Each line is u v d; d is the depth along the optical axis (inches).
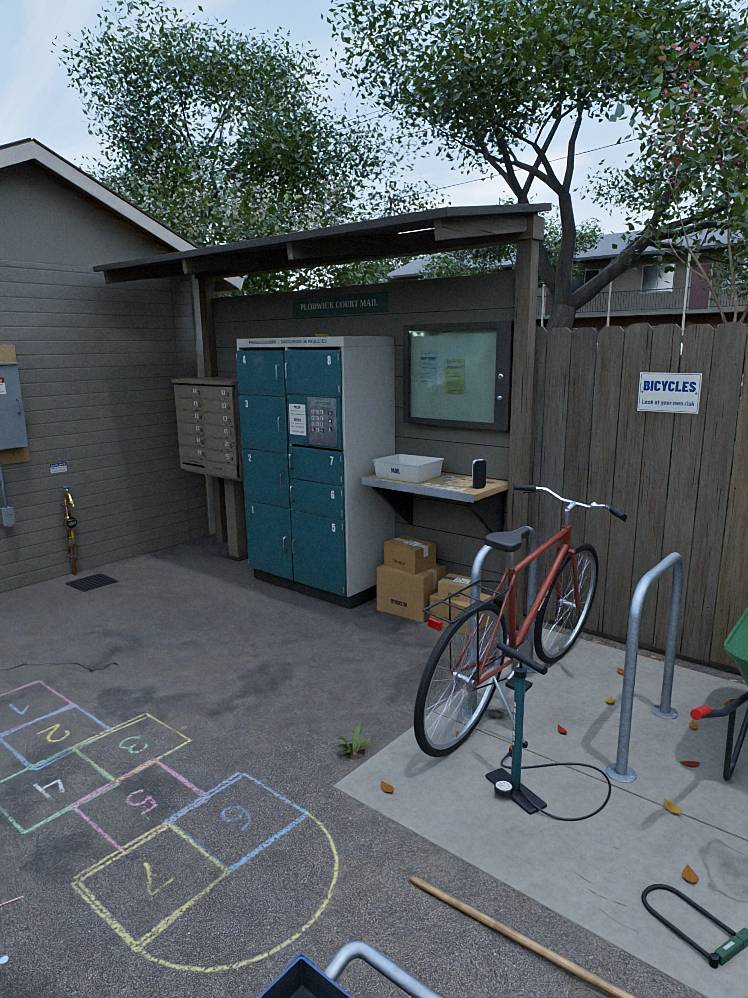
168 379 217.15
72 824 94.95
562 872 85.04
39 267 181.29
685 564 136.97
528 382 145.47
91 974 72.17
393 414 172.49
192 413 200.17
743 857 87.12
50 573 195.67
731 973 71.19
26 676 138.03
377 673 137.40
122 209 188.21
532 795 98.51
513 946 74.88
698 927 76.82
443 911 79.61
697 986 69.80
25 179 175.64
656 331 132.07
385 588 167.07
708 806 96.73
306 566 175.70
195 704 126.39
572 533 151.87
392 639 153.14
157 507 220.71
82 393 195.56
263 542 185.67
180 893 82.72
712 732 114.97
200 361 224.93
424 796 99.65
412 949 74.66
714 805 96.93
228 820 95.35
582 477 147.79
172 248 213.11
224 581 192.33
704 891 81.82
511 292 145.77
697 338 127.58
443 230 114.86
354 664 141.40
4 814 97.17
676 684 131.17
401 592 164.29
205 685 133.43
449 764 107.15
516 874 84.81
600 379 141.07
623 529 144.04
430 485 150.72
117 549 211.52
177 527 227.96
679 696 126.74
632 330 135.05
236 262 172.88
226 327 210.31
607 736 114.19
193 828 93.86
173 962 73.46
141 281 205.00
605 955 73.64
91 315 194.34
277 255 183.15
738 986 69.75
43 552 193.18
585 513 149.26
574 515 150.72
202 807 98.11
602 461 144.15
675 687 130.04
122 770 106.93
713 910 79.08
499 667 113.92
